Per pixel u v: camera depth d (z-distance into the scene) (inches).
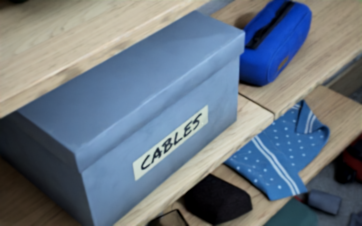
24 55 19.92
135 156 26.73
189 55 27.76
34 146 26.61
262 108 34.45
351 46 39.08
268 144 47.27
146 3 22.42
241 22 42.22
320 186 63.75
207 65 27.75
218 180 40.34
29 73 19.08
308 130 48.10
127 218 28.34
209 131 31.53
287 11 37.65
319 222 59.94
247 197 39.54
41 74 19.01
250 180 43.83
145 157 27.43
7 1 22.95
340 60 37.89
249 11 43.39
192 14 30.77
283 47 35.23
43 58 19.74
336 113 50.19
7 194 29.99
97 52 20.14
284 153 46.54
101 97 25.49
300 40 37.34
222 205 39.72
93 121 24.22
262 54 34.19
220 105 31.14
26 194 29.92
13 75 19.03
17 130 27.12
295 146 47.09
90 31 20.98
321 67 37.39
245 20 42.41
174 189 29.67
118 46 20.80
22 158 29.16
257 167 45.19
